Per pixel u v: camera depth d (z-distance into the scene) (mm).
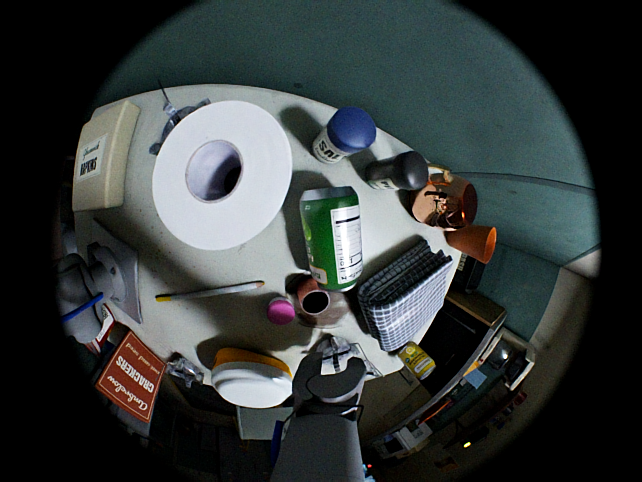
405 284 219
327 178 207
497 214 388
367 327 304
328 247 163
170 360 191
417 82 114
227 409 1236
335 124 114
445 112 142
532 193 147
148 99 78
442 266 219
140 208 131
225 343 221
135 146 99
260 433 331
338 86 170
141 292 152
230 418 1325
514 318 553
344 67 127
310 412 95
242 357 199
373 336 288
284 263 219
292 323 248
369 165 207
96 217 84
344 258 167
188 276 180
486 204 374
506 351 385
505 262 745
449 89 98
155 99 86
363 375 146
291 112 169
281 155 98
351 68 126
